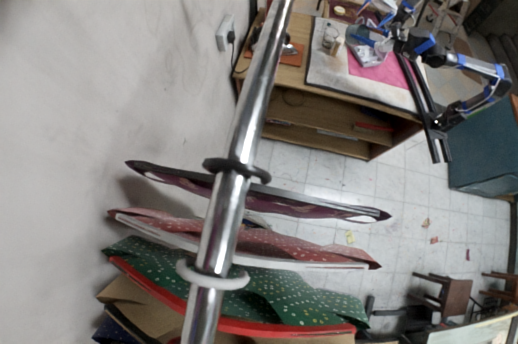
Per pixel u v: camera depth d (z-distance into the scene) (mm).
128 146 368
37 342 134
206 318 107
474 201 1516
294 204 460
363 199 1539
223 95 931
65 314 204
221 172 135
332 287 1351
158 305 256
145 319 210
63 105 200
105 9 213
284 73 908
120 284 279
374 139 1253
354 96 872
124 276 318
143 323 201
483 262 1329
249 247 373
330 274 1380
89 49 215
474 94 1905
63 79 189
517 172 853
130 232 412
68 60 187
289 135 1599
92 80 240
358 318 219
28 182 162
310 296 286
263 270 371
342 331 191
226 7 663
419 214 1497
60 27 156
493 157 1073
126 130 352
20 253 144
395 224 1478
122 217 233
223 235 123
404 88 886
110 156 320
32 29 121
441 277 1188
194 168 771
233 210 128
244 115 144
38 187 178
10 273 123
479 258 1346
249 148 140
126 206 390
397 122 1216
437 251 1398
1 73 103
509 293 967
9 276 121
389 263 1391
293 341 240
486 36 2339
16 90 126
